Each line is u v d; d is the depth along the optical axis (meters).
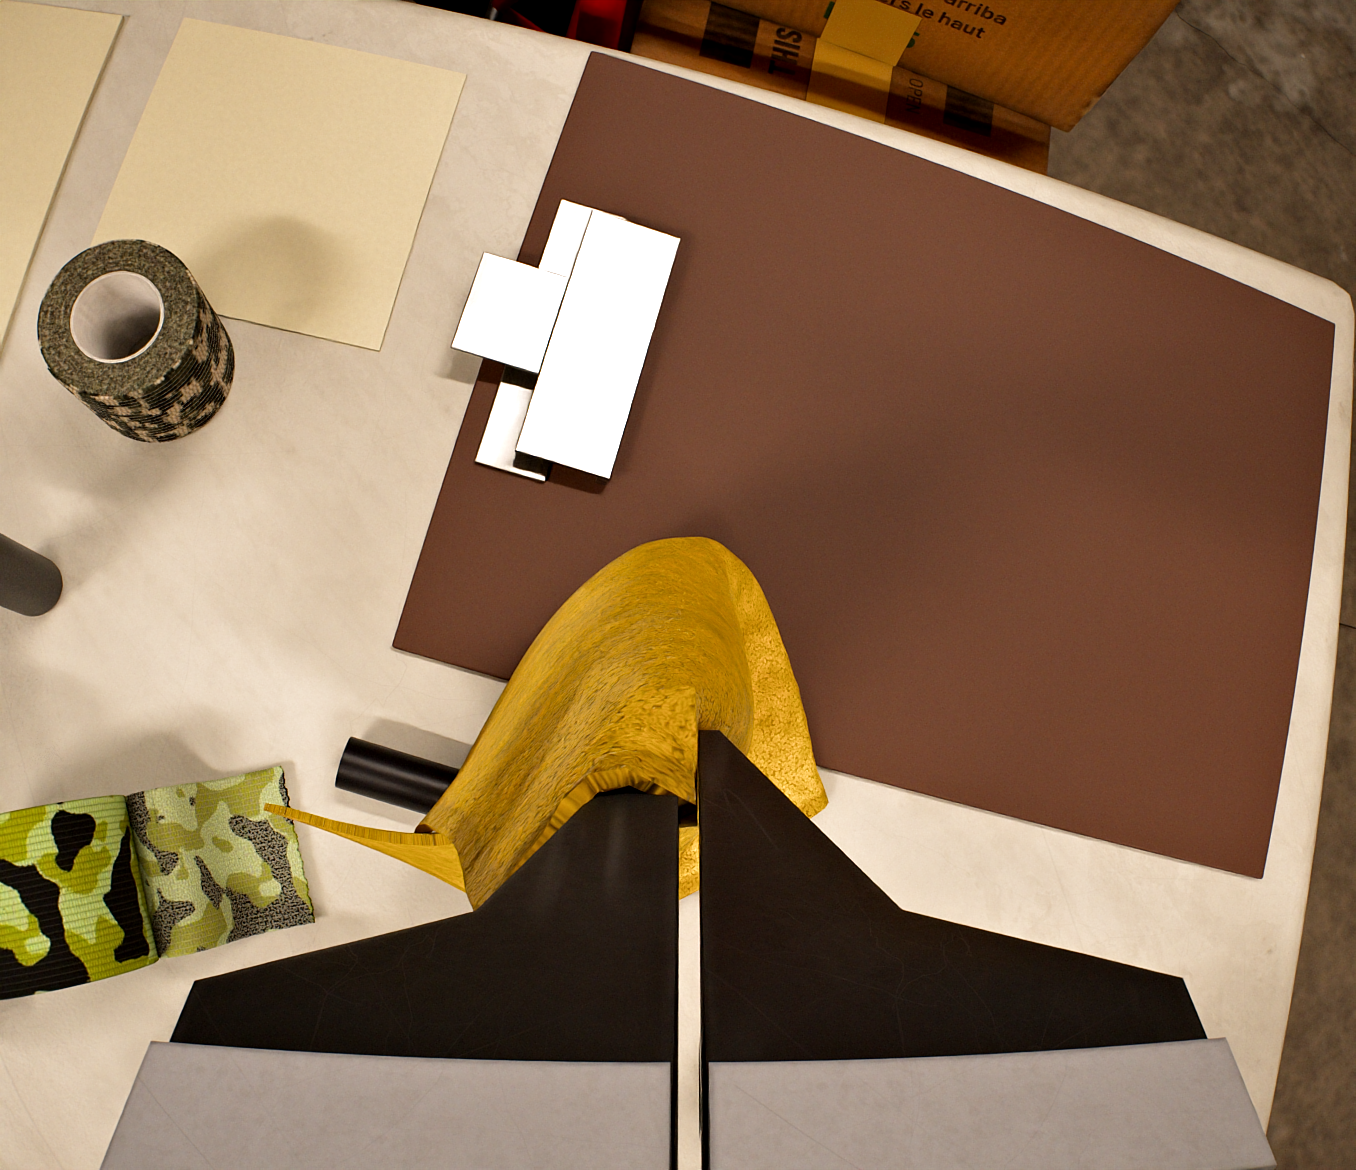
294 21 0.402
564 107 0.413
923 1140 0.072
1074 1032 0.082
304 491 0.376
